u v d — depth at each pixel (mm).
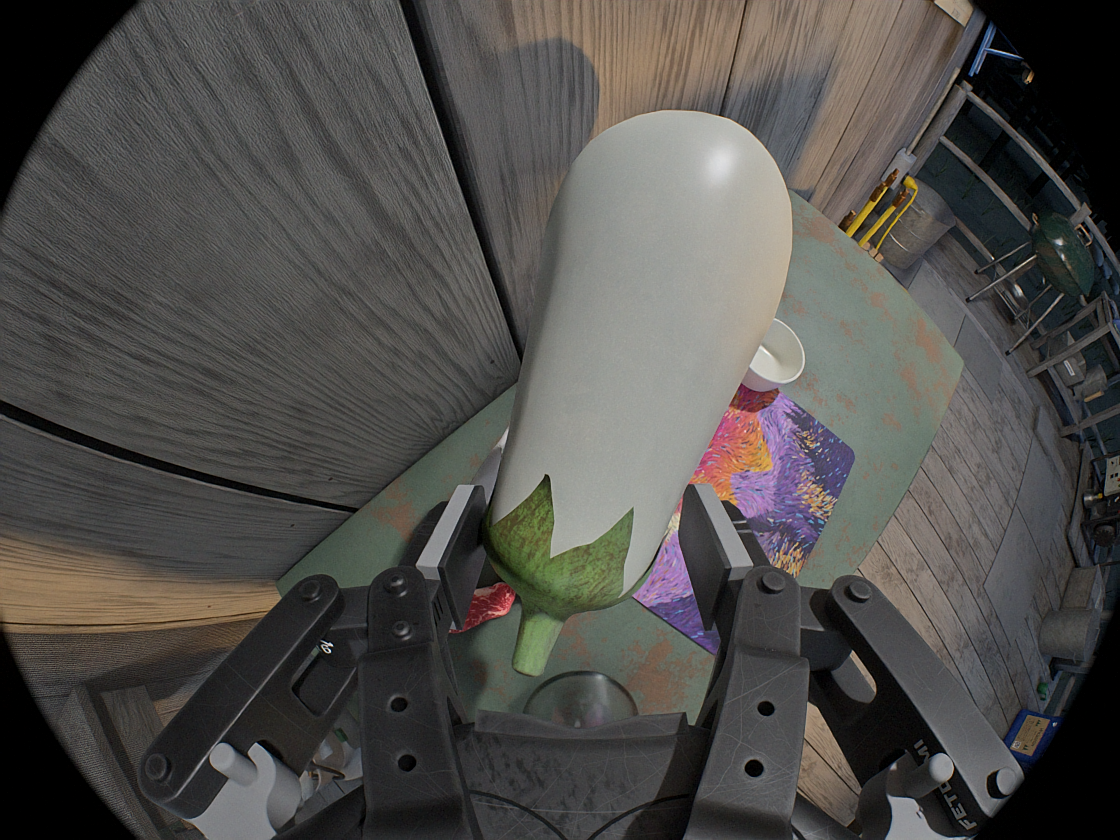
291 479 220
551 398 87
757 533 284
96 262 57
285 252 116
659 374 80
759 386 305
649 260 76
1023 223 929
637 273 77
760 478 298
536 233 209
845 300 349
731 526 82
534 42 105
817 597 62
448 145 142
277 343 143
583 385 83
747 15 132
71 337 60
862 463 293
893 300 346
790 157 340
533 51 109
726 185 71
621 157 78
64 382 64
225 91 56
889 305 344
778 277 84
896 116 486
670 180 72
